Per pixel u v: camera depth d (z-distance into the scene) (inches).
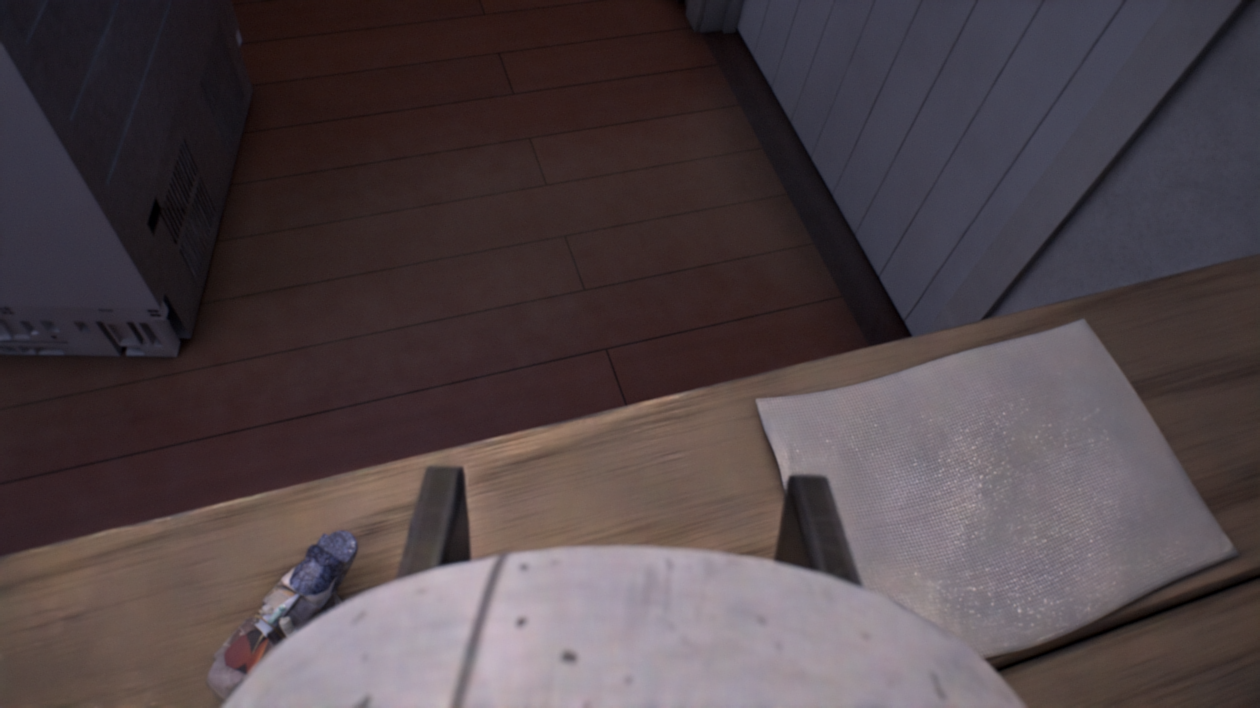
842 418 16.05
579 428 15.50
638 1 75.01
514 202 61.92
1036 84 43.80
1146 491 15.92
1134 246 36.51
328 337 54.67
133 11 44.51
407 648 2.45
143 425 50.40
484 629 2.45
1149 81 33.67
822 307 59.80
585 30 72.35
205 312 54.72
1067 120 42.41
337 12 70.44
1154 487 15.98
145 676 12.69
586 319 57.33
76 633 12.90
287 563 13.75
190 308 52.88
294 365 53.41
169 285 49.67
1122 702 13.93
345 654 2.53
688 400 16.02
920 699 2.40
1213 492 16.12
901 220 57.21
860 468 15.59
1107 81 39.75
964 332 17.48
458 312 56.61
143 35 45.72
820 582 2.77
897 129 55.55
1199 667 14.36
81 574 13.35
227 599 13.37
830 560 3.51
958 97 49.48
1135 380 17.28
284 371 53.12
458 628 2.47
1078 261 39.57
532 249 59.90
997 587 14.68
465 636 2.43
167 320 51.30
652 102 68.67
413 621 2.55
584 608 2.48
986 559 14.94
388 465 14.81
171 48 49.36
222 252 57.20
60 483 48.15
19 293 46.74
